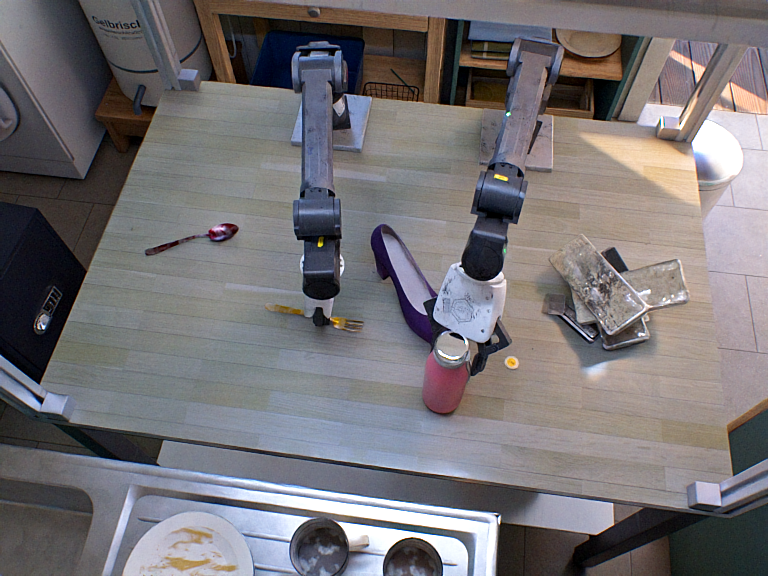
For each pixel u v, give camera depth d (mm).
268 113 1525
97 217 2449
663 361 1215
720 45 1281
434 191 1411
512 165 946
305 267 994
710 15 304
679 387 1189
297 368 1209
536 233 1357
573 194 1407
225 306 1274
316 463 1759
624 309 1161
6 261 1770
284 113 1525
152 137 1490
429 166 1446
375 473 1745
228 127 1504
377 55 2582
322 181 1000
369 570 1024
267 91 1561
